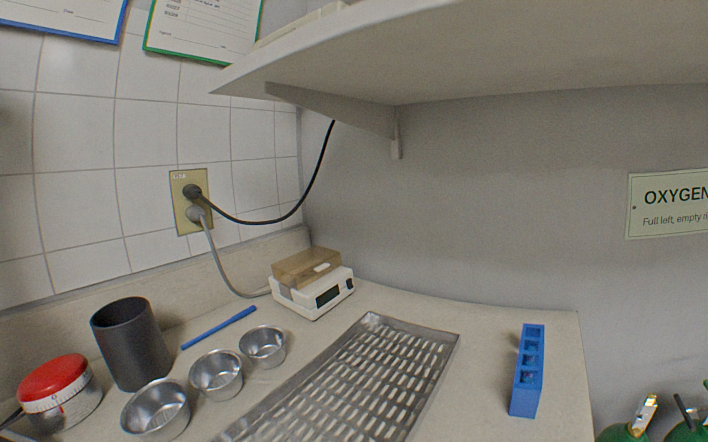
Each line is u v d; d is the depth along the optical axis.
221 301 0.313
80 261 0.130
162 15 0.250
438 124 0.441
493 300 0.399
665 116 0.299
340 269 0.423
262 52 0.178
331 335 0.300
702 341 0.236
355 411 0.172
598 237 0.337
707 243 0.260
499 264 0.397
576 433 0.126
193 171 0.323
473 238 0.416
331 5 0.215
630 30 0.134
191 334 0.220
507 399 0.187
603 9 0.113
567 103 0.360
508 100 0.395
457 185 0.427
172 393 0.112
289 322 0.314
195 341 0.207
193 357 0.181
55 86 0.120
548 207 0.370
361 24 0.136
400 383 0.220
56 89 0.121
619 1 0.102
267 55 0.174
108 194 0.184
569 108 0.359
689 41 0.134
